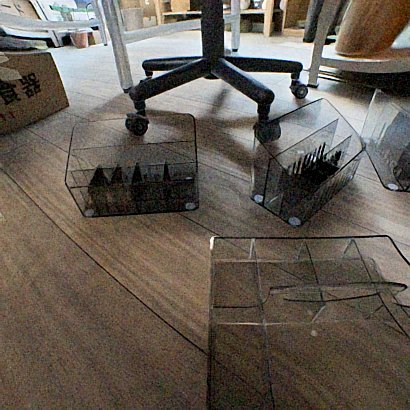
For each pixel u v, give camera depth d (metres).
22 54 0.707
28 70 0.726
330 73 1.004
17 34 2.123
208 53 0.680
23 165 0.586
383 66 0.731
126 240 0.389
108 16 0.762
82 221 0.426
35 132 0.736
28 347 0.271
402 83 0.881
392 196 0.430
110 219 0.426
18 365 0.262
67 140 0.669
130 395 0.232
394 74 0.923
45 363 0.258
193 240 0.381
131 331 0.282
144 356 0.260
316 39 0.791
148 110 0.793
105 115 0.785
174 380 0.240
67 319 0.293
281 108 0.751
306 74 1.041
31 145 0.668
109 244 0.384
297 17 2.126
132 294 0.319
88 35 2.205
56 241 0.393
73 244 0.387
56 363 0.257
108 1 0.725
